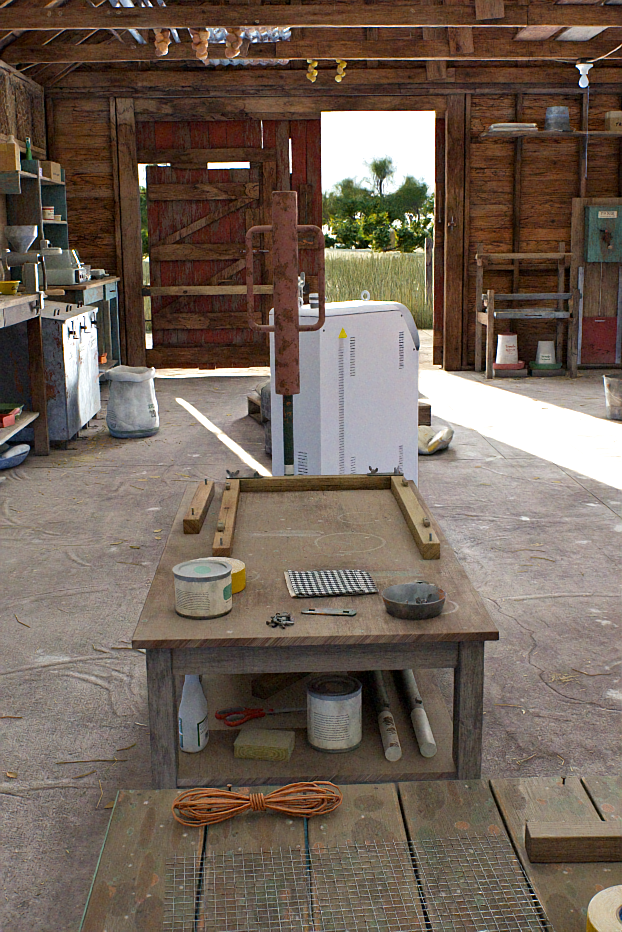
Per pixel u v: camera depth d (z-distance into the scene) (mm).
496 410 7053
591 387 8064
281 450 4087
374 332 4078
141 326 8966
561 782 1603
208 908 1311
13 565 3810
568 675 2795
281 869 1392
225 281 8982
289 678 2443
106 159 8764
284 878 1367
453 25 6238
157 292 8961
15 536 4186
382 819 1509
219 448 5894
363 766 2069
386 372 4163
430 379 8619
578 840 1386
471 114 8784
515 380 8500
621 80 8657
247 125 8803
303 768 2065
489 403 7350
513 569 3692
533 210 8961
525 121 8811
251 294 3286
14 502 4733
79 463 5546
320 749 2129
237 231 8979
